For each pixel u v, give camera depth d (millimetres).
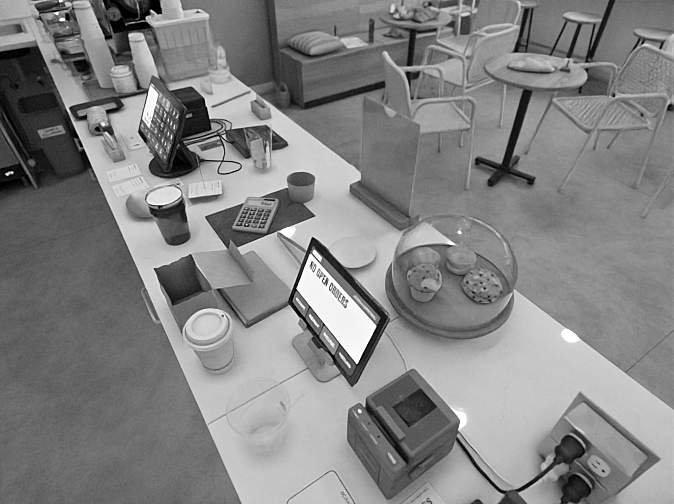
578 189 2947
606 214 2735
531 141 3249
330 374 843
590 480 646
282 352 887
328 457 729
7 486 1549
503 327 933
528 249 2490
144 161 1467
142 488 1542
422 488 692
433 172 3119
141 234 1175
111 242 2555
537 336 914
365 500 680
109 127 1515
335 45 3757
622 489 668
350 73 3969
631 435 615
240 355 882
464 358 874
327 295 818
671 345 1988
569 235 2582
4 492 1534
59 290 2267
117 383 1856
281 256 1106
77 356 1960
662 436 753
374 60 4037
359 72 4019
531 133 3565
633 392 816
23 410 1766
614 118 2794
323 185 1351
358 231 1180
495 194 2907
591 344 1995
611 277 2318
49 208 2813
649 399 805
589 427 633
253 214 1207
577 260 2419
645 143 3427
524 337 913
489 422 774
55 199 2889
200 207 1267
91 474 1578
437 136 3534
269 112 1694
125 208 1265
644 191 2925
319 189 1334
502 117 3793
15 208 2815
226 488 1541
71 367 1917
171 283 952
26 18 2873
